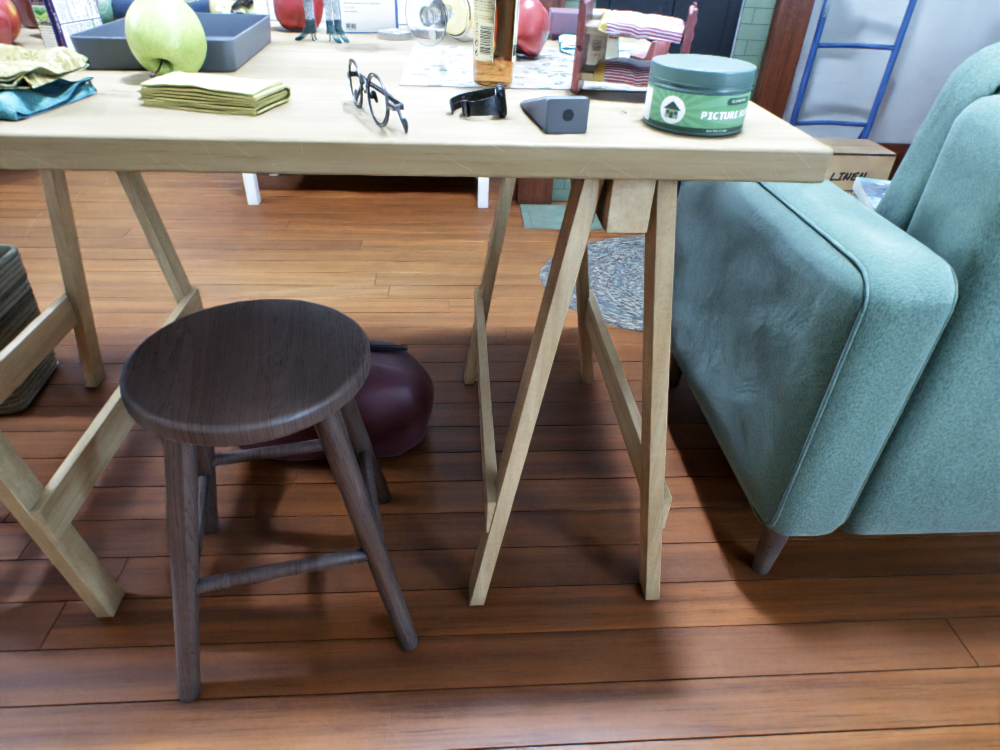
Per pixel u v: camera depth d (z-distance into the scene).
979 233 0.712
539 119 0.598
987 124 0.703
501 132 0.581
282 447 1.027
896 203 0.878
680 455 1.332
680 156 0.570
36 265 1.930
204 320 0.848
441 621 0.993
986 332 0.757
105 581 0.971
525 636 0.978
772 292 0.916
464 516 1.172
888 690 0.928
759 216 0.959
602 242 2.221
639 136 0.587
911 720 0.893
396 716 0.872
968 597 1.067
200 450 0.964
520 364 1.588
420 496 1.209
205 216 2.293
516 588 1.048
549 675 0.928
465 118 0.618
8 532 1.103
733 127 0.597
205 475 1.007
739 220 1.026
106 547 1.085
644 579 1.018
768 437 0.932
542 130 0.592
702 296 1.179
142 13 0.656
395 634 0.972
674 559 1.109
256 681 0.904
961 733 0.881
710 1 2.197
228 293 1.831
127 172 1.180
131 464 1.250
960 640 1.001
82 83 0.637
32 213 2.256
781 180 0.589
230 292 1.837
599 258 2.112
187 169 0.549
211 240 2.125
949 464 0.884
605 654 0.958
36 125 0.543
